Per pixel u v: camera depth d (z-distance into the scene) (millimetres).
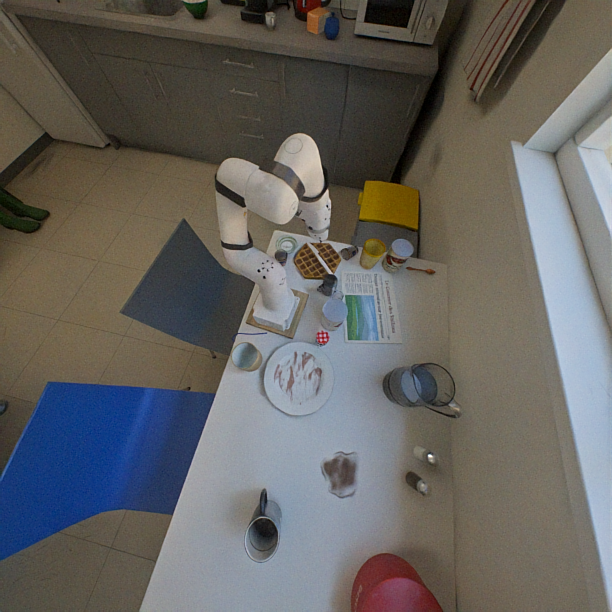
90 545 1105
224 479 623
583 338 430
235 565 557
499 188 711
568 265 495
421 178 1480
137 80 1620
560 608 358
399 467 645
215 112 1700
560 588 363
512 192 613
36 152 2141
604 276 467
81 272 1686
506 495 481
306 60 1325
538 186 590
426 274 900
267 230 1888
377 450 660
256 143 1847
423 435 679
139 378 1409
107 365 1434
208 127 1815
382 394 720
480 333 658
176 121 1829
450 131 1182
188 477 623
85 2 1403
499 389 554
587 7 541
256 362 660
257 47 1292
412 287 875
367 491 622
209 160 2169
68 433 685
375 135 1602
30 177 2047
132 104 1783
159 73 1551
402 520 600
